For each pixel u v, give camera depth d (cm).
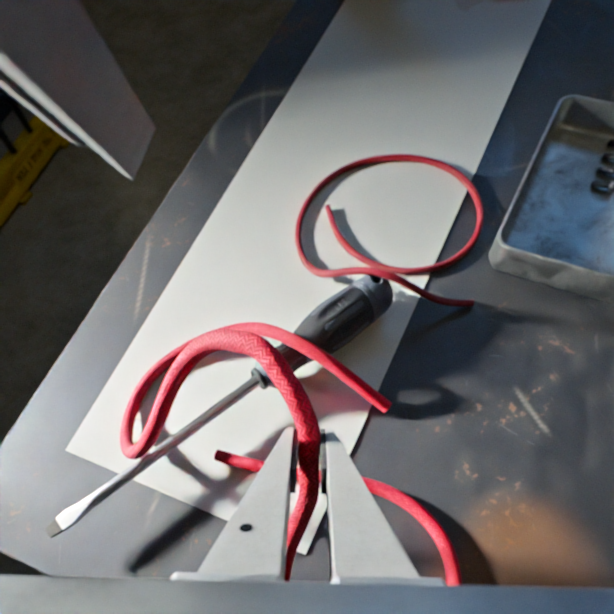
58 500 30.6
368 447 29.6
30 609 6.7
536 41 39.8
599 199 33.5
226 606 6.8
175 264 35.9
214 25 186.7
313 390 31.2
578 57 38.7
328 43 42.1
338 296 29.4
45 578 7.3
